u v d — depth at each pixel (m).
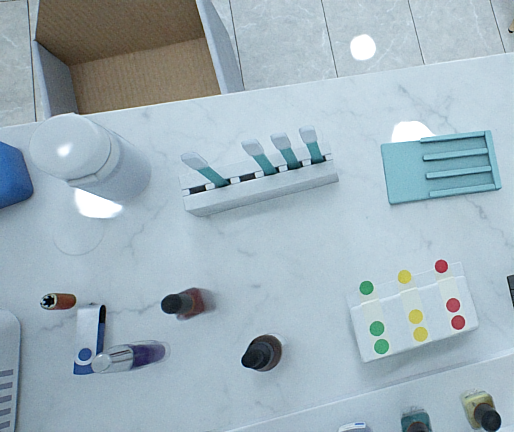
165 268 0.444
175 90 1.377
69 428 0.404
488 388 0.429
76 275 0.432
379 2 1.540
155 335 0.430
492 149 0.502
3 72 1.327
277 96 0.498
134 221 0.450
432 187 0.489
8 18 1.365
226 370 0.431
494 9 1.593
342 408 0.409
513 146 0.521
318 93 0.505
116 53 1.367
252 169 0.442
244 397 0.428
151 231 0.450
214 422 0.420
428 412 0.417
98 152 0.377
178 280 0.443
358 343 0.410
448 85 0.528
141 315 0.432
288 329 0.446
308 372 0.440
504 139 0.521
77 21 1.208
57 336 0.419
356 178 0.489
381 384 0.440
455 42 1.543
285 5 1.492
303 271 0.460
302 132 0.373
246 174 0.442
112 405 0.412
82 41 1.279
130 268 0.440
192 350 0.431
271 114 0.492
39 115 1.313
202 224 0.458
